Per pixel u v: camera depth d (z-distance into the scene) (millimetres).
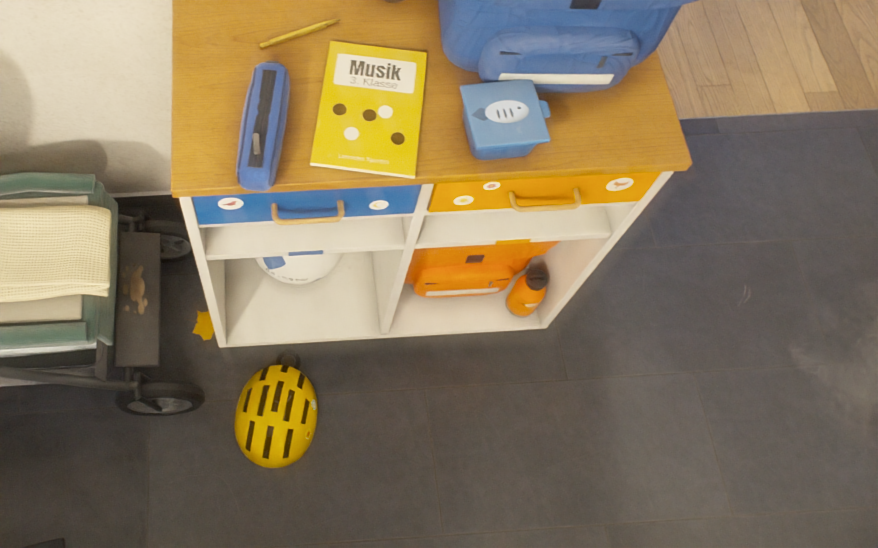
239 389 1868
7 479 1780
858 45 2302
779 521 1751
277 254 1425
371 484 1779
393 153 1188
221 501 1762
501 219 1445
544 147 1203
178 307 1953
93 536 1730
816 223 2059
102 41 1504
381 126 1208
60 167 1887
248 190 1181
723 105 2212
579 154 1198
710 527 1745
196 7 1313
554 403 1858
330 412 1847
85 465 1793
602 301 1966
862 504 1767
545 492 1774
